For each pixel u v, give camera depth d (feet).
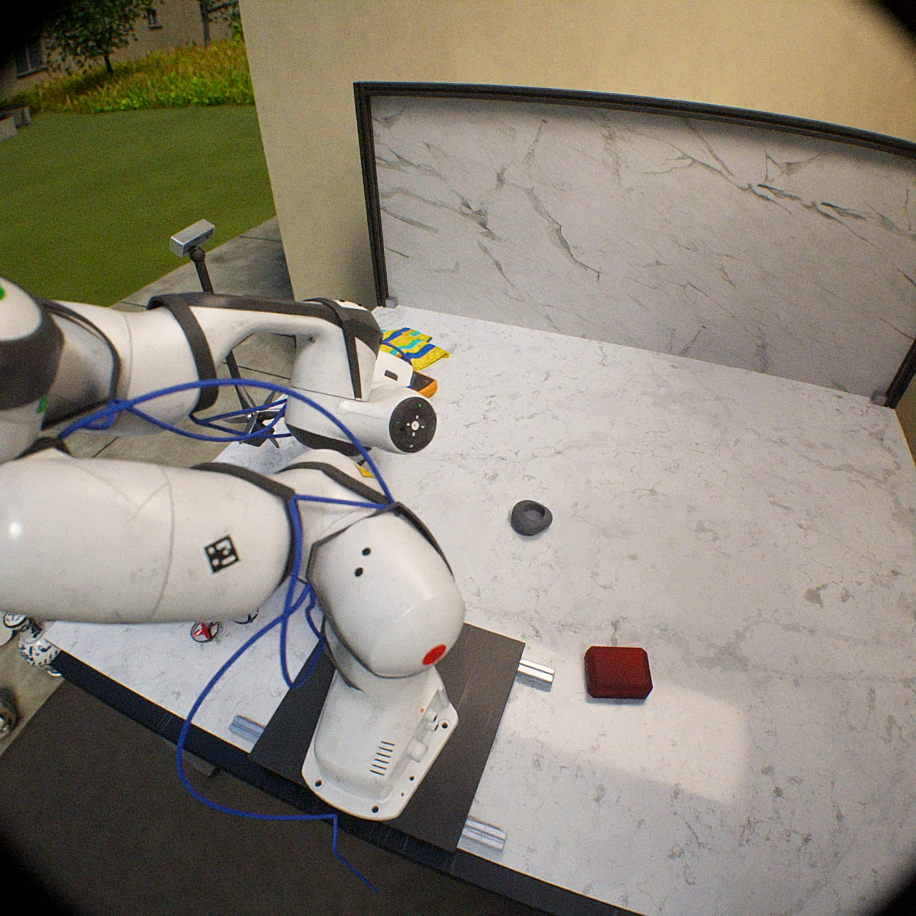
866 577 2.930
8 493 0.867
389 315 5.253
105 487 0.985
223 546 1.123
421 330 5.030
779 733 2.303
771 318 4.183
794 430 3.932
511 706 2.437
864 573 2.951
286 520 1.282
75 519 0.918
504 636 2.609
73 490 0.939
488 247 4.678
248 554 1.168
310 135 5.259
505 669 2.483
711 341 4.498
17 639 5.048
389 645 1.314
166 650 2.617
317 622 2.758
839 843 1.929
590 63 3.989
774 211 3.681
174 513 1.060
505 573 2.988
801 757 2.215
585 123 3.770
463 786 2.103
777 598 2.847
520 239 4.530
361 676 1.828
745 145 3.481
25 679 4.730
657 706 2.425
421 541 1.507
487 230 4.581
